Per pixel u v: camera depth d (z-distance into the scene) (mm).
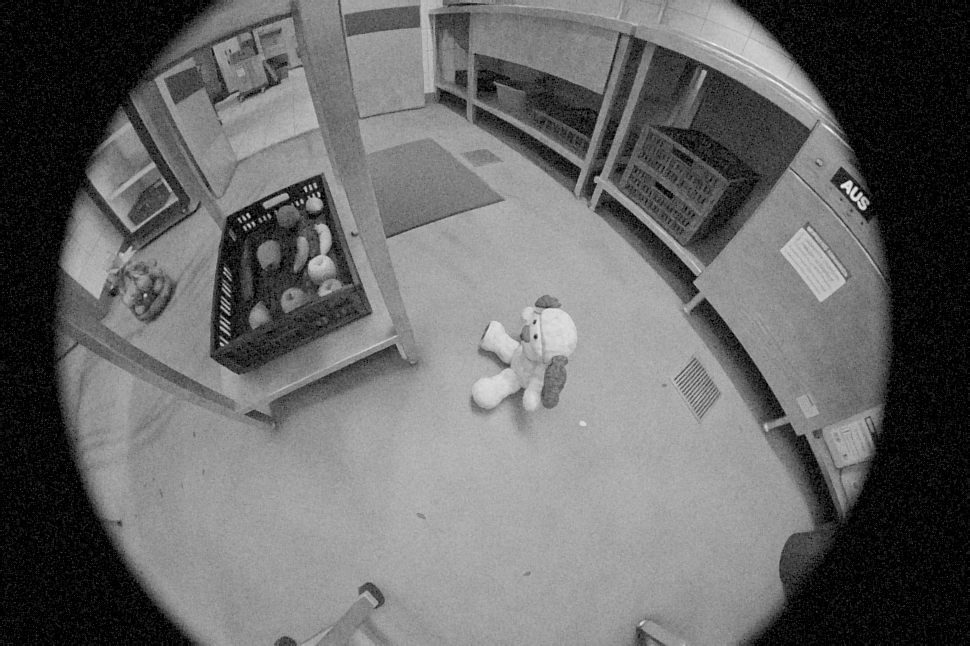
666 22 713
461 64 1822
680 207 836
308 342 616
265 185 1338
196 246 1077
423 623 462
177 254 1053
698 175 706
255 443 656
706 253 902
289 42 4195
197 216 1225
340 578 503
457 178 1309
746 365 851
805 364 500
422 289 952
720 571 480
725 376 825
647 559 539
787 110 302
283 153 1569
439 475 665
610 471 675
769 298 580
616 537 580
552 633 448
